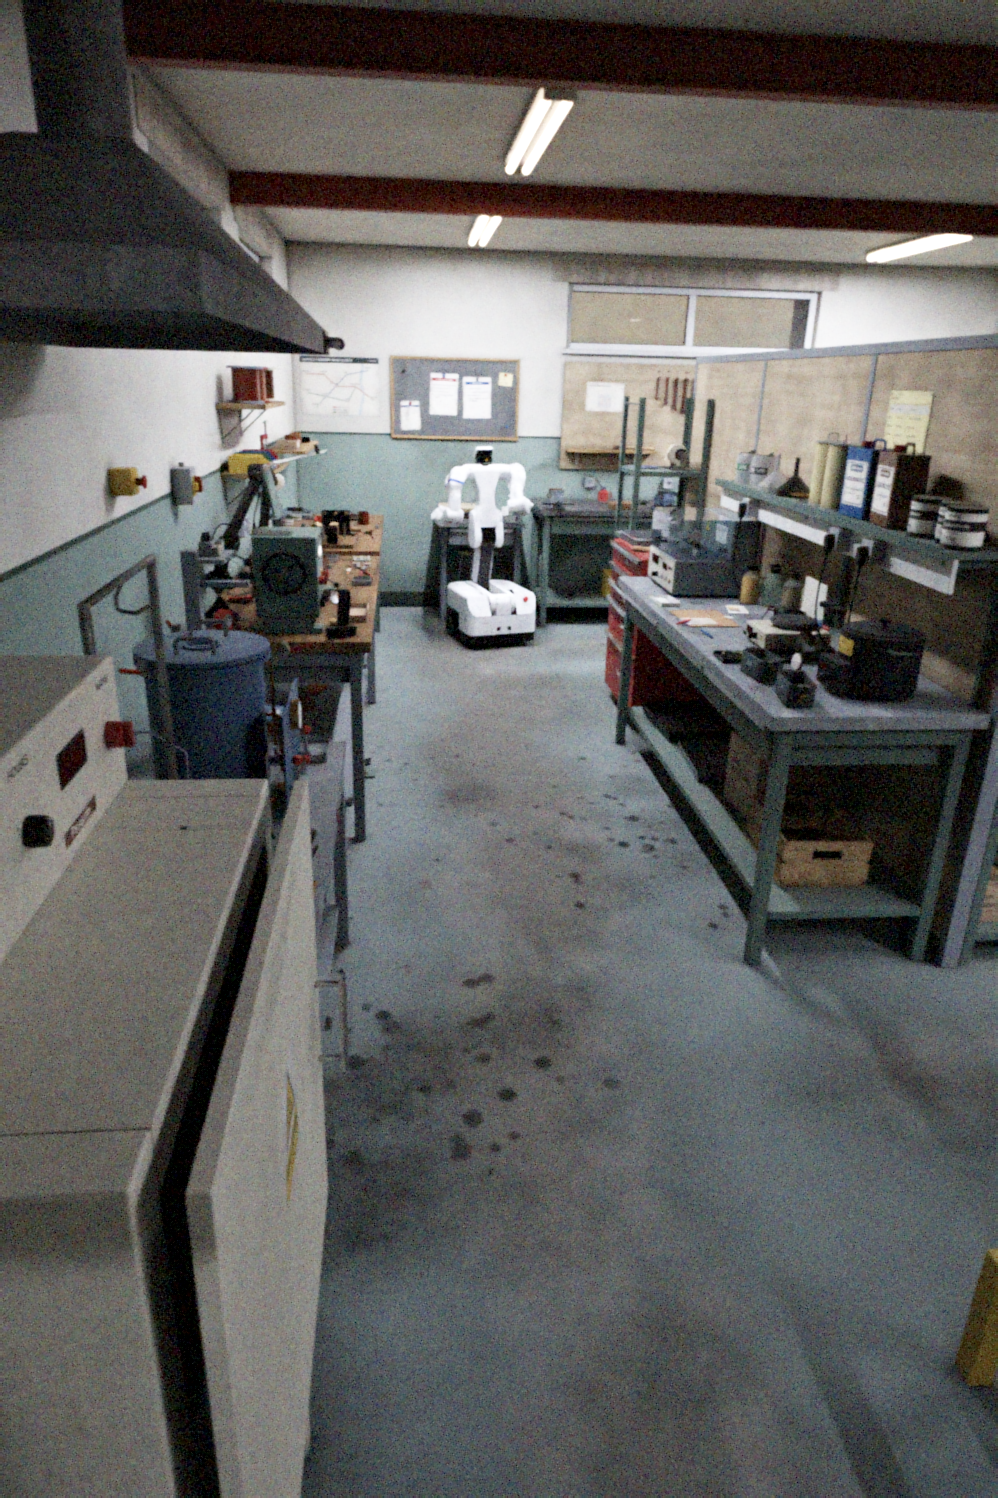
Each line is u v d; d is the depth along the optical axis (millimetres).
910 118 3439
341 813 3035
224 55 2582
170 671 2291
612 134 3764
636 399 7561
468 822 4128
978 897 3093
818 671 3088
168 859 1050
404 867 3733
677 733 4504
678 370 7510
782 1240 2140
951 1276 2063
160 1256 696
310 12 2559
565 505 7402
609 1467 1682
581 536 7937
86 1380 678
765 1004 2959
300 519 6546
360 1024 2819
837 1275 2059
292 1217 1060
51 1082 716
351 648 3619
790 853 3198
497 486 7730
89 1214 624
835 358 3898
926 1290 2029
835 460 3508
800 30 2625
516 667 6394
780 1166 2343
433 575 7945
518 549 7387
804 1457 1706
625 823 4157
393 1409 1768
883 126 3551
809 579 3982
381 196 4737
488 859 3813
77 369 2444
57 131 1398
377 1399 1784
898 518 3113
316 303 7130
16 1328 654
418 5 2519
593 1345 1895
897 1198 2259
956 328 7605
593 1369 1849
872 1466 1694
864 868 3230
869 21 2548
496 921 3376
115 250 822
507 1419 1756
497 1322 1936
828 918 3450
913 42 2685
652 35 2653
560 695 5843
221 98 3412
